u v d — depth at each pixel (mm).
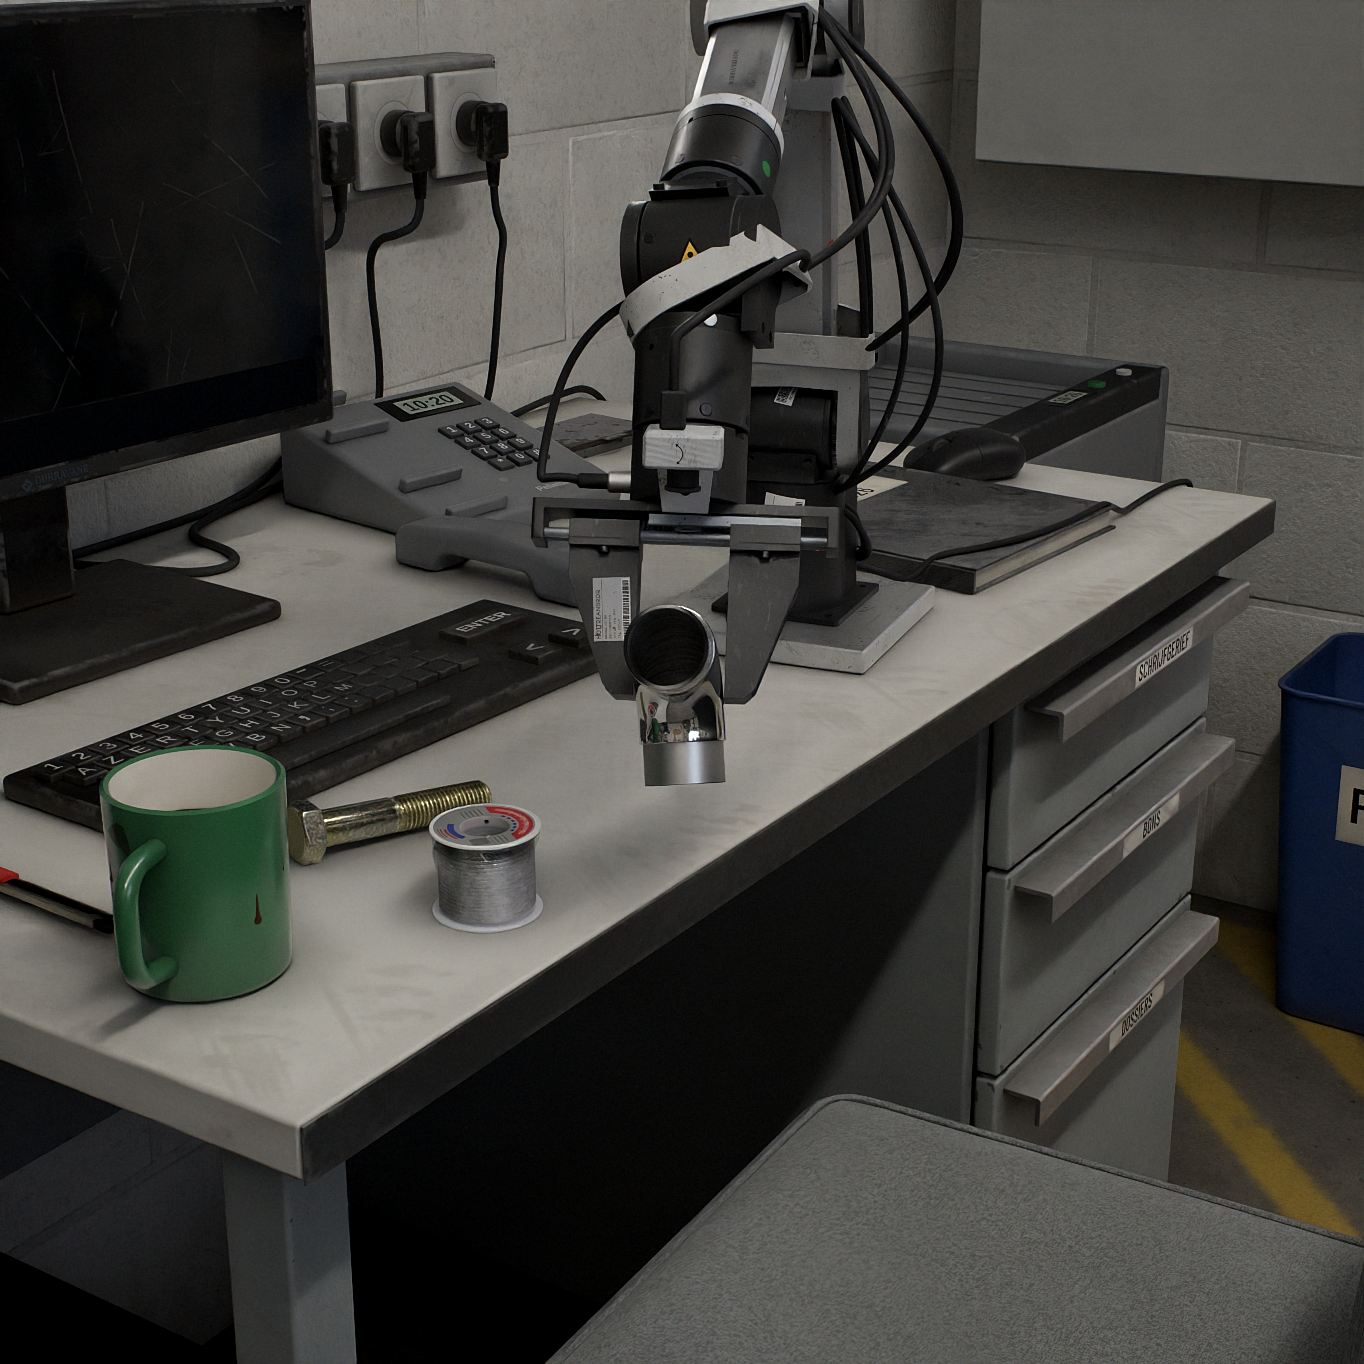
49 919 1079
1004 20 2464
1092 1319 1252
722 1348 1215
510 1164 1895
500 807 1095
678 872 1130
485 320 2039
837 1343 1228
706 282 1073
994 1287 1291
